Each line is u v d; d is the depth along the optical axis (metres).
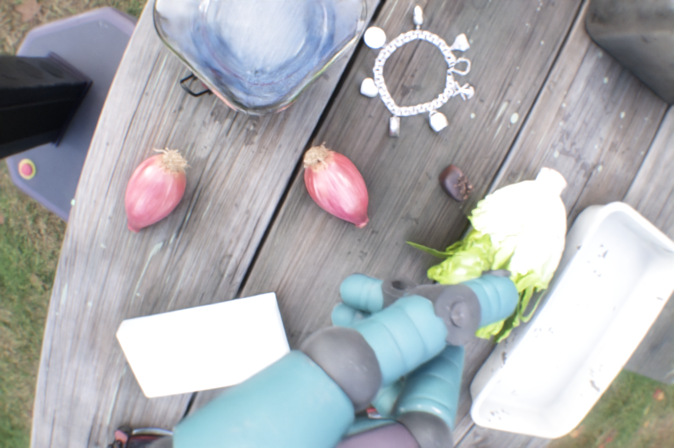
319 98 0.311
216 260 0.339
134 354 0.321
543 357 0.438
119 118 0.290
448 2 0.301
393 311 0.106
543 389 0.457
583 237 0.357
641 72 0.326
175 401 0.379
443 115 0.325
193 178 0.315
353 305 0.158
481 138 0.342
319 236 0.347
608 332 0.444
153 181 0.271
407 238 0.360
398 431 0.089
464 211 0.361
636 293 0.430
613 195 0.385
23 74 0.607
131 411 0.376
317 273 0.357
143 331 0.319
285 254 0.347
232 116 0.305
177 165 0.276
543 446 0.503
